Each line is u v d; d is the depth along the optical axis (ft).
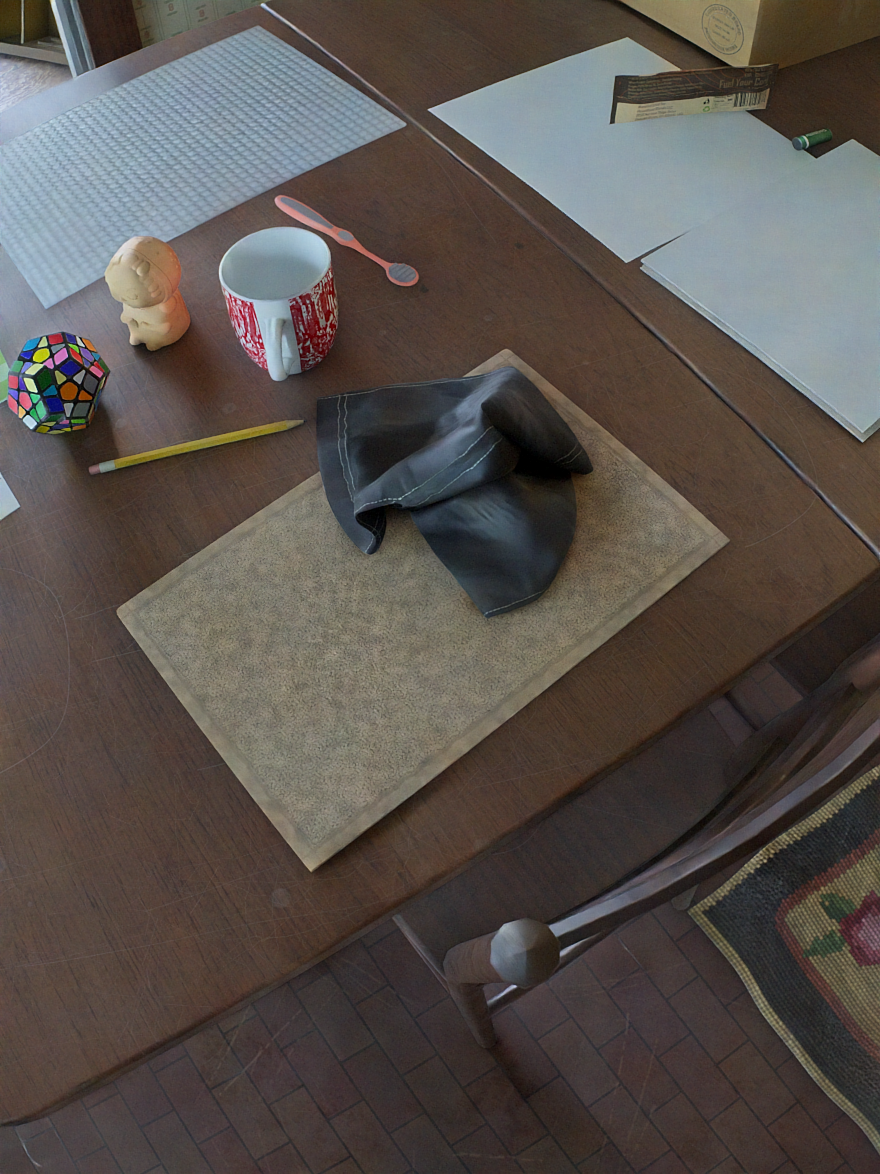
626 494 2.333
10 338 2.663
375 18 3.498
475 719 2.061
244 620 2.184
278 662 2.132
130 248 2.387
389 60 3.324
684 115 3.130
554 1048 3.956
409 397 2.479
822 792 1.408
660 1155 3.699
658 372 2.537
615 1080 3.876
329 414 2.467
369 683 2.105
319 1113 3.821
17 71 7.889
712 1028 3.972
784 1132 3.716
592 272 2.730
